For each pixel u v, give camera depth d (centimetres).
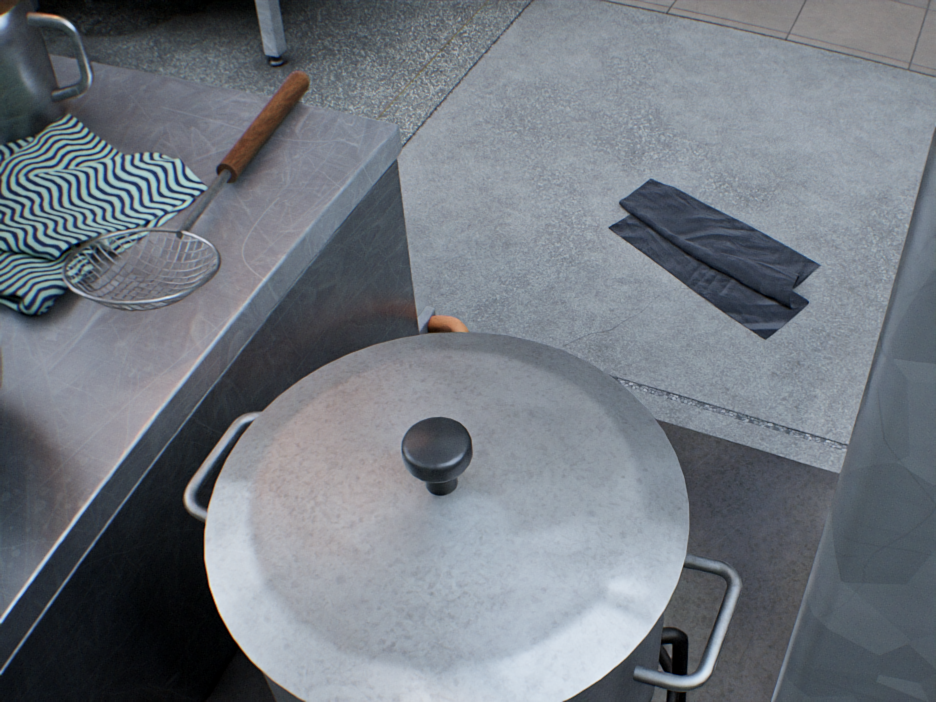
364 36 252.4
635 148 225.5
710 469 107.8
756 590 99.1
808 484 107.0
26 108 91.0
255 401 85.5
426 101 234.6
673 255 204.0
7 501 67.7
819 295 198.8
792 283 194.8
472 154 222.4
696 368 185.9
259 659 55.7
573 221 209.5
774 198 216.5
